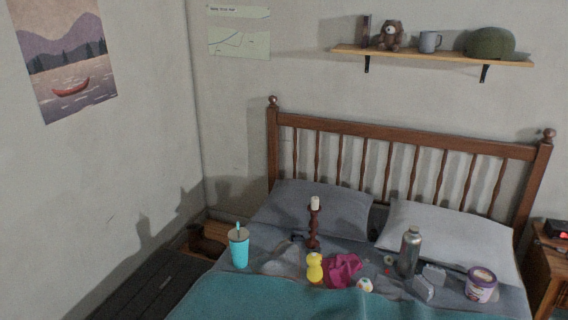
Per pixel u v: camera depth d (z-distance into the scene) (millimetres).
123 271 2120
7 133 1380
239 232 1674
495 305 1515
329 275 1629
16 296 1517
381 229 1978
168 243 2504
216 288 1589
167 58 2185
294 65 2156
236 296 1557
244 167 2611
